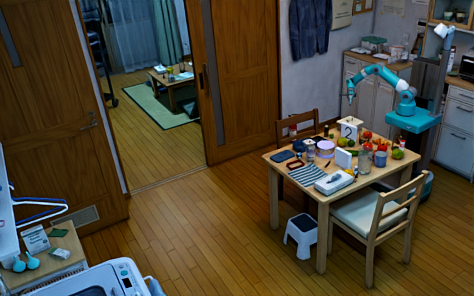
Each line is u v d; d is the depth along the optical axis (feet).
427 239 10.219
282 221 11.206
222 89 12.849
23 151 9.441
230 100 13.199
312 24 13.205
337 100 15.679
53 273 6.394
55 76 9.149
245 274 9.660
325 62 14.531
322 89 15.019
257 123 14.194
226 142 13.829
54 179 10.121
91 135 10.158
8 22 8.235
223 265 9.959
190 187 12.936
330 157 9.568
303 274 9.532
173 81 17.552
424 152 10.901
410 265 9.534
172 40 23.381
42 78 9.020
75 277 5.931
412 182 8.027
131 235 11.157
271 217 10.776
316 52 14.049
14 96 8.863
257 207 11.816
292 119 10.966
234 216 11.540
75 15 9.764
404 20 13.744
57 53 8.977
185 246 10.630
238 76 12.953
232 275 9.662
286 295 9.049
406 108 9.993
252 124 14.097
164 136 16.107
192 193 12.647
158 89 20.177
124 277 5.913
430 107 10.267
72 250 6.702
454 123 11.818
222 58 12.394
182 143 15.499
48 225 10.527
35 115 9.248
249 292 9.194
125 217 11.721
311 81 14.572
